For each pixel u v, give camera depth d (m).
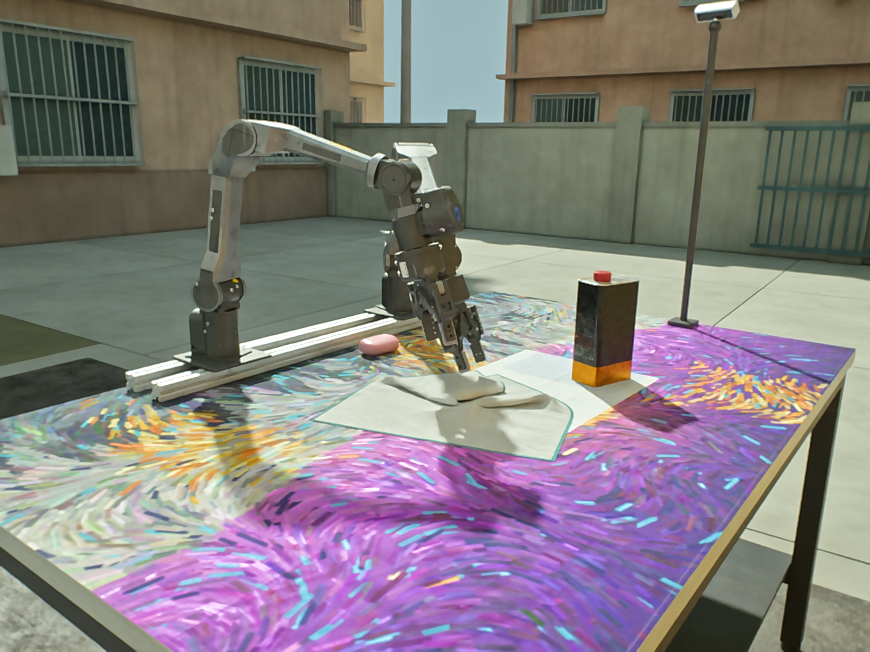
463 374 1.349
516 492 0.899
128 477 0.919
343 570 0.727
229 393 1.233
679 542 0.792
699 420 1.153
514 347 1.554
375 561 0.744
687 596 0.732
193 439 1.040
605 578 0.723
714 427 1.125
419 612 0.664
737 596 1.590
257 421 1.112
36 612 1.864
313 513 0.838
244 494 0.880
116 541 0.772
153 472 0.934
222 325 1.285
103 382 3.633
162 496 0.871
